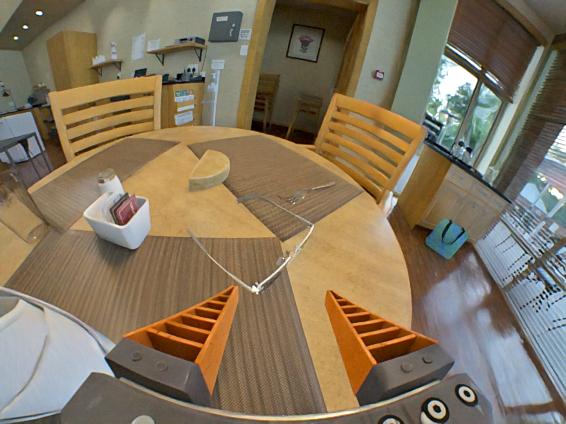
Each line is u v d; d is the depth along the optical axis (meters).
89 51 1.141
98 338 0.075
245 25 1.225
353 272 0.246
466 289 1.057
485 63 0.845
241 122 1.905
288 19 2.194
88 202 0.221
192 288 0.180
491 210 1.235
